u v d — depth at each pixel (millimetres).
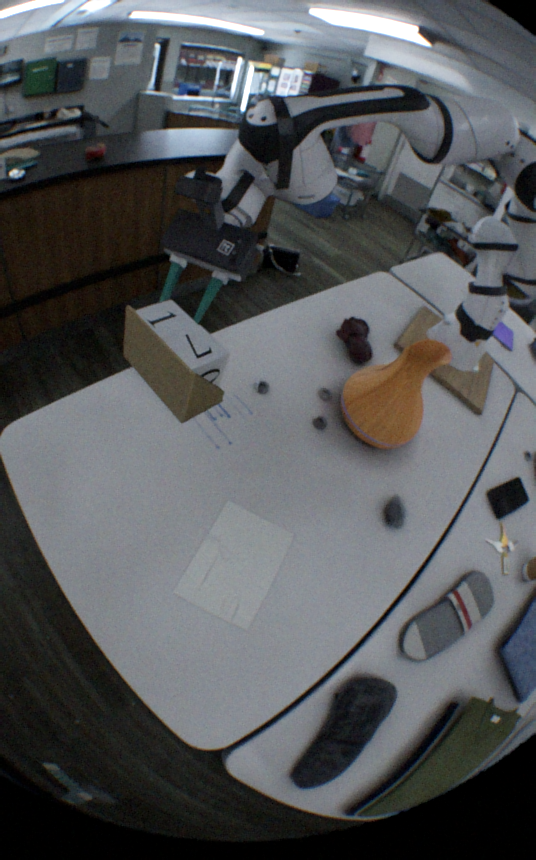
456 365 801
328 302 893
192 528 471
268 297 2314
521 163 307
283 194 460
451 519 542
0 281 1262
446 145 319
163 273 1925
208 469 536
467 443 668
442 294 1108
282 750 262
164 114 2706
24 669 748
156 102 2655
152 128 2900
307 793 192
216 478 529
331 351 768
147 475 510
